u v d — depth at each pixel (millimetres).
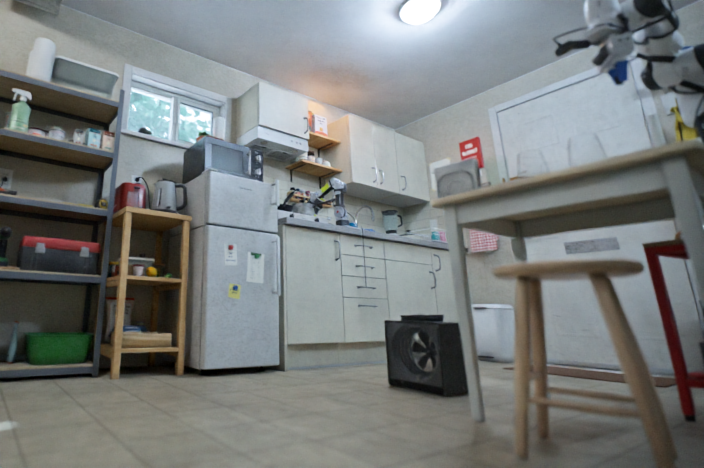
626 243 2727
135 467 872
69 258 2154
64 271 2130
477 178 1437
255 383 1952
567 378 2287
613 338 925
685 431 1210
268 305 2381
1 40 2489
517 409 1005
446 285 3386
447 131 3959
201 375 2169
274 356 2325
